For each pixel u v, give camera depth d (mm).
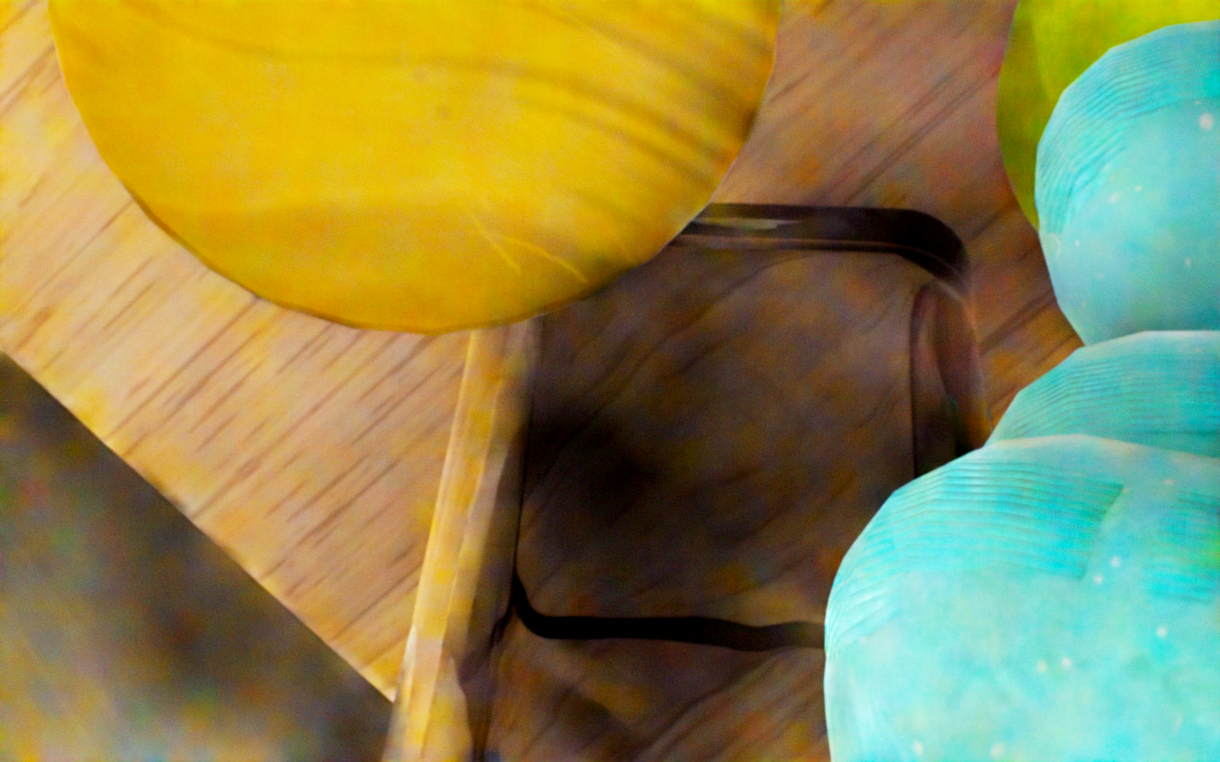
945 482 95
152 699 415
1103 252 136
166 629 430
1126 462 94
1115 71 137
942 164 371
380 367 386
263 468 392
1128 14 308
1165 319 135
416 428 389
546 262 271
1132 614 89
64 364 388
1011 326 379
